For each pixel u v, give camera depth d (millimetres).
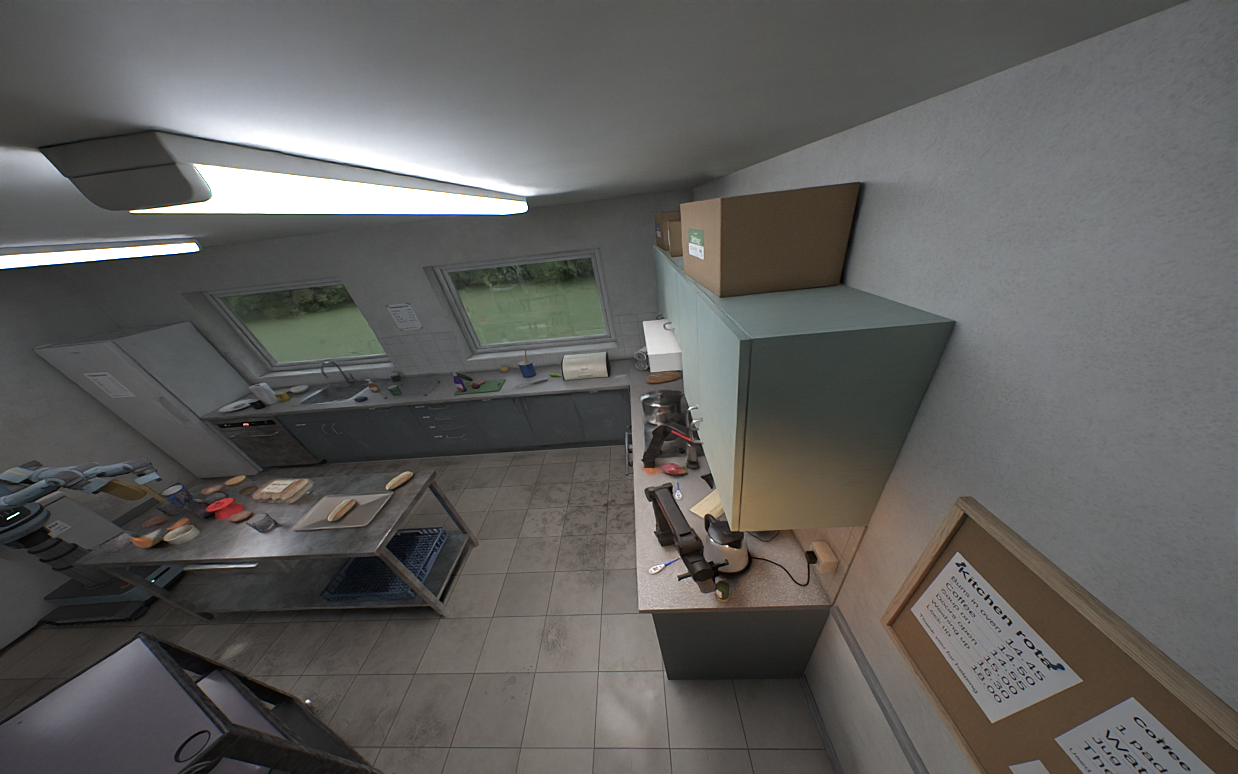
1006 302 518
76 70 229
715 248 880
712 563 1213
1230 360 327
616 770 1473
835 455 798
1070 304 442
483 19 225
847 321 656
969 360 589
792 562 1383
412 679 1856
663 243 2098
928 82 494
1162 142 350
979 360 572
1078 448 454
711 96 442
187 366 3260
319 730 1562
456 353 3500
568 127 510
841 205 798
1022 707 568
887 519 866
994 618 596
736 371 686
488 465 3472
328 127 392
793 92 466
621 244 2870
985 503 596
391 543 2466
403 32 229
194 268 3055
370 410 3246
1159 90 347
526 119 448
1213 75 315
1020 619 551
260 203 449
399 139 471
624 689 1721
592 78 341
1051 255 454
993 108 499
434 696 1777
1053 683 514
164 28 199
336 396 3704
